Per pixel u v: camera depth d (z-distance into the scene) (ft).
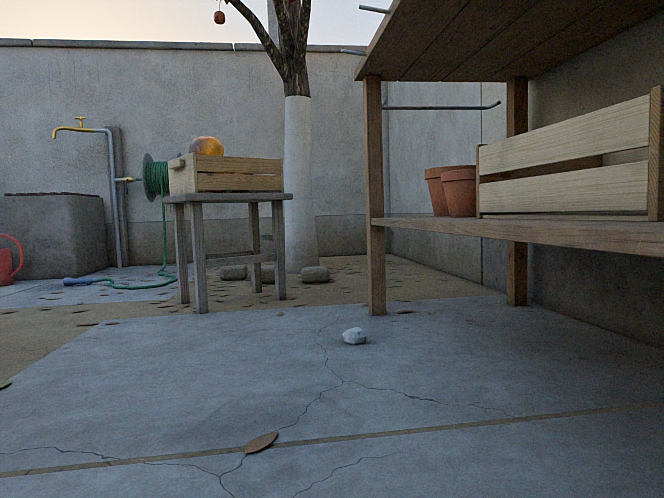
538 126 4.618
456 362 3.051
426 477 1.753
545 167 2.838
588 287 3.975
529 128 4.781
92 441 2.129
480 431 2.099
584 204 1.868
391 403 2.438
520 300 4.699
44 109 9.538
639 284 3.410
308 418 2.293
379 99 4.315
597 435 2.028
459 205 3.255
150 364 3.223
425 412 2.316
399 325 4.079
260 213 10.374
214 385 2.782
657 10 3.050
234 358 3.295
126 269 9.354
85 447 2.075
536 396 2.465
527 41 3.545
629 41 3.403
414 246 8.961
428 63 4.000
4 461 1.977
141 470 1.868
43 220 8.077
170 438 2.133
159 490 1.727
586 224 1.520
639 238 1.140
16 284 7.627
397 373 2.883
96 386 2.831
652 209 1.544
